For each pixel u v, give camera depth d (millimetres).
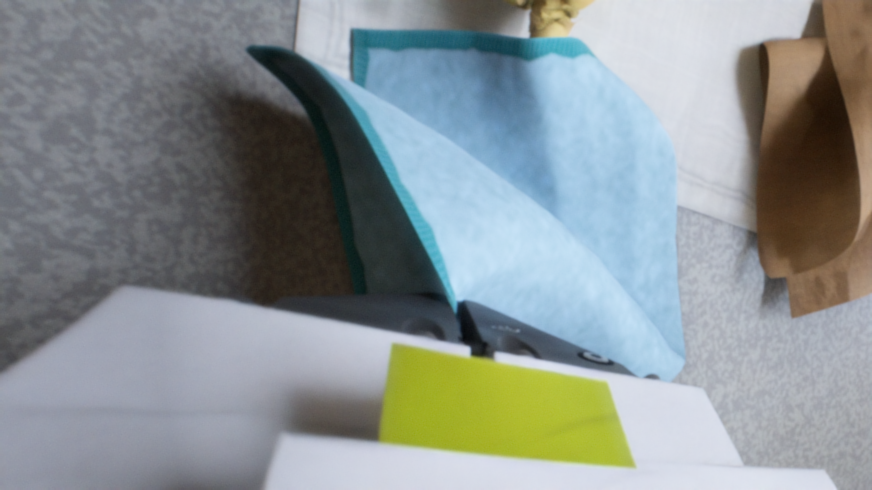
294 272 148
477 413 53
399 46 147
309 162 145
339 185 149
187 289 135
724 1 207
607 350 190
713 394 243
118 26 120
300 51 138
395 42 147
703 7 203
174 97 127
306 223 147
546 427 57
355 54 144
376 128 122
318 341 62
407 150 128
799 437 275
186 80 127
